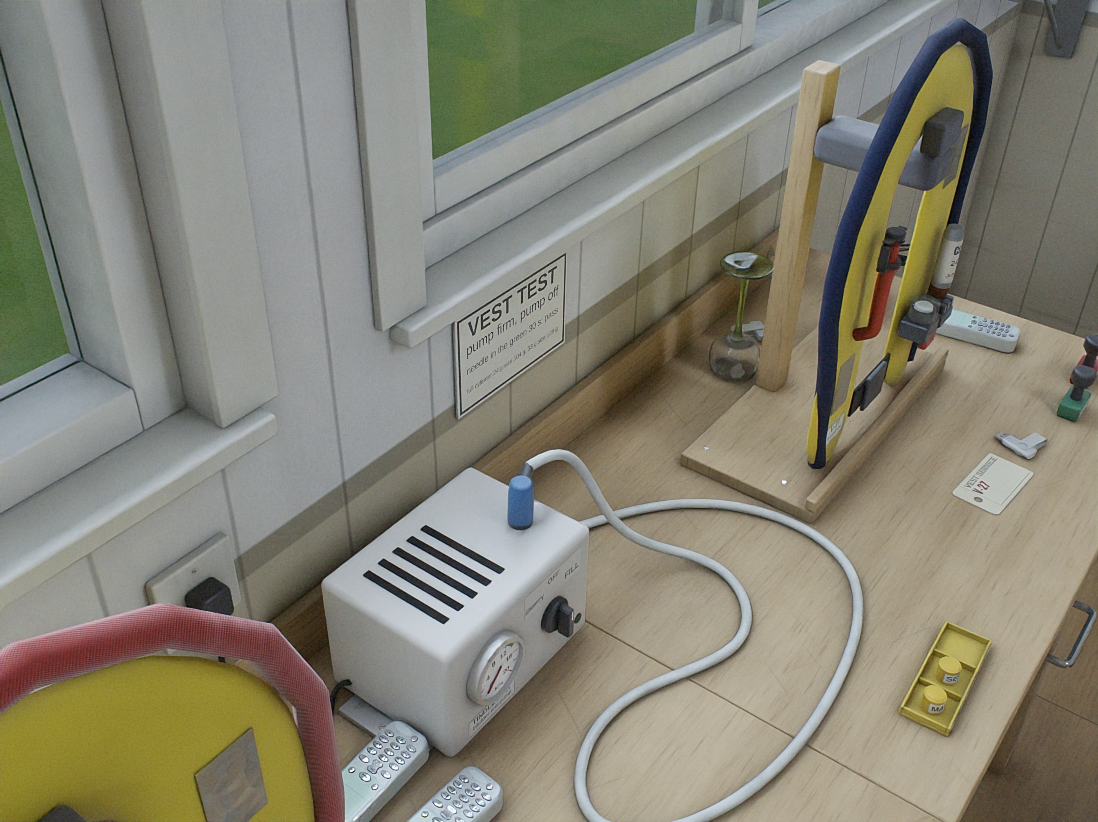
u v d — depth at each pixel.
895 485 1.432
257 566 1.094
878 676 1.184
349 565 1.087
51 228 0.901
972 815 2.064
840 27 1.851
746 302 1.782
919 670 1.177
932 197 1.386
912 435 1.515
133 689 0.562
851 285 1.253
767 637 1.224
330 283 1.030
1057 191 2.659
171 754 0.602
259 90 0.883
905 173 1.283
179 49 0.799
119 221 0.872
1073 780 2.128
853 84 1.879
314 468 1.109
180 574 0.994
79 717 0.538
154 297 0.926
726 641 1.218
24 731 0.514
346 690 1.156
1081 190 2.626
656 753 1.102
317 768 0.723
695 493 1.412
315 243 0.995
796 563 1.316
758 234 1.789
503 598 1.056
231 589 1.056
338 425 1.114
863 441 1.447
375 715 1.122
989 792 2.103
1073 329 2.790
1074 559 1.331
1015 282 2.823
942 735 1.126
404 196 1.051
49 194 0.877
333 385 1.086
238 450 0.972
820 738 1.120
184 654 1.055
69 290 0.932
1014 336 1.674
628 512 1.368
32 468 0.891
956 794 1.072
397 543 1.113
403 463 1.229
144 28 0.774
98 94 0.819
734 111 1.566
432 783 1.070
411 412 1.206
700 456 1.442
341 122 0.967
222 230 0.890
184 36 0.798
